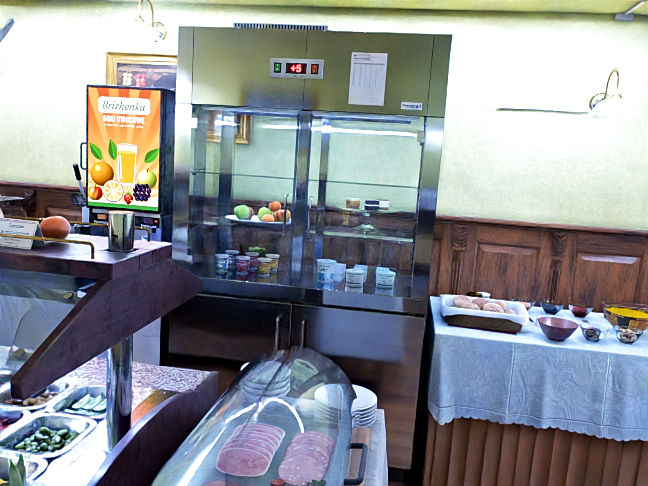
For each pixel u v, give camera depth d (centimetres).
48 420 130.1
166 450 128.9
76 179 314.7
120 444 108.9
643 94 288.6
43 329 271.6
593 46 289.1
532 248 305.9
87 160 267.2
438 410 244.2
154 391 147.6
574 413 239.3
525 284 308.5
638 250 296.6
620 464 243.8
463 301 268.8
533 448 249.4
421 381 325.9
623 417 234.6
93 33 330.5
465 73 300.8
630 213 297.5
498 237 307.1
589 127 294.8
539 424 239.5
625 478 245.2
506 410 241.4
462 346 243.5
